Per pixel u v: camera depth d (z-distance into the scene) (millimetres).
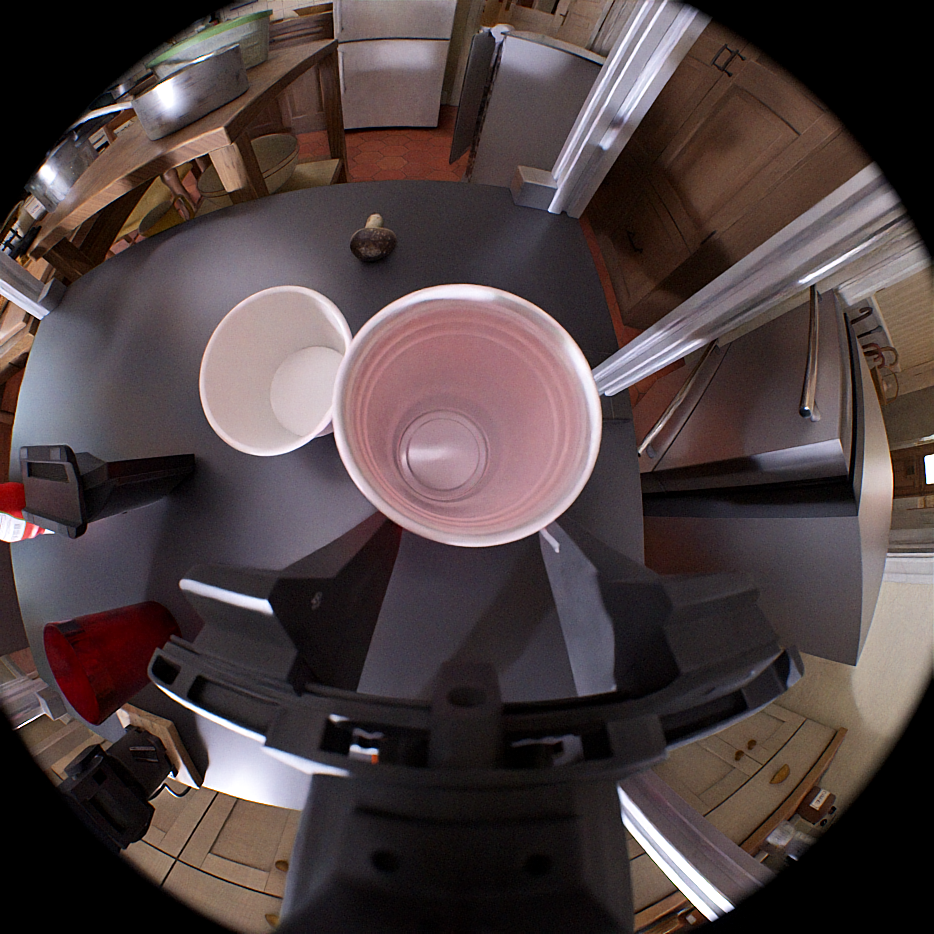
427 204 244
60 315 159
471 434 221
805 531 274
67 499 87
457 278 237
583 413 114
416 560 208
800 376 299
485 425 209
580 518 229
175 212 329
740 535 416
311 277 219
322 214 227
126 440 178
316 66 586
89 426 169
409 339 122
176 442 188
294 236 220
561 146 625
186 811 265
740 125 245
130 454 178
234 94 123
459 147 804
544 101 475
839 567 221
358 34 420
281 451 133
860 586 181
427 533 93
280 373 193
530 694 208
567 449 120
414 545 209
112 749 78
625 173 814
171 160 129
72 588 144
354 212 232
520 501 125
